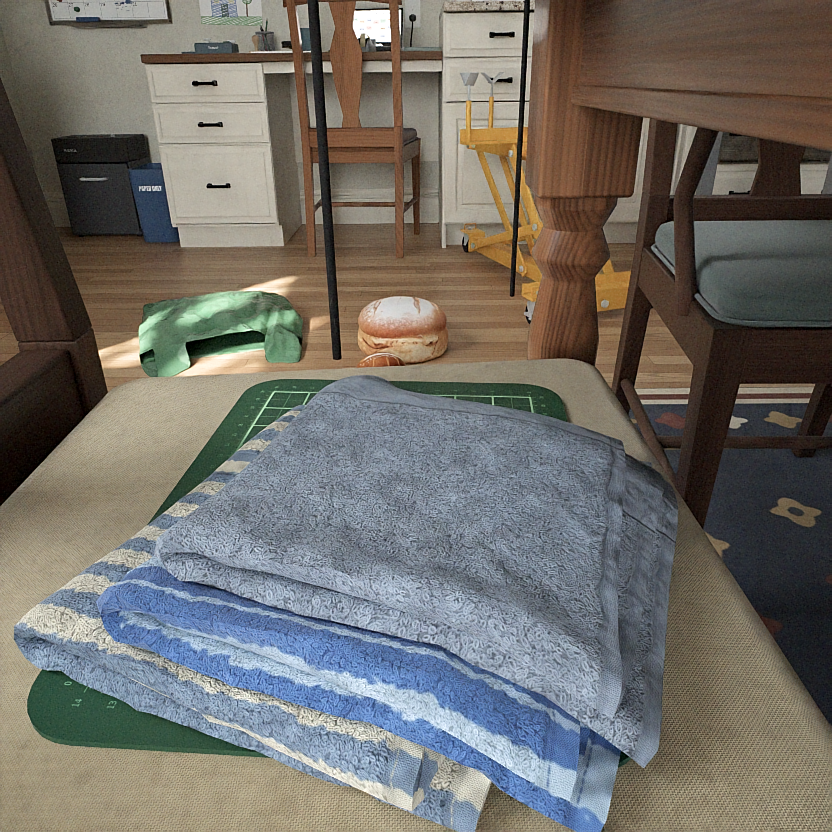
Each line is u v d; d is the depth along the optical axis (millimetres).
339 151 2713
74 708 236
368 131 2631
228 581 235
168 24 3080
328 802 207
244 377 503
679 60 316
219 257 2830
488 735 197
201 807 206
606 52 440
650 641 242
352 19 2429
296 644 214
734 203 1038
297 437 311
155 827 201
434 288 2383
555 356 627
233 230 2974
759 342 718
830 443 999
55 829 201
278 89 2914
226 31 3091
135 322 2084
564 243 585
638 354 1175
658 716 216
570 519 263
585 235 583
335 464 290
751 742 224
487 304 2210
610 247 2919
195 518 245
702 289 789
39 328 476
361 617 221
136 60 3145
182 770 218
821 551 1045
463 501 263
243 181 2807
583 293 609
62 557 315
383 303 1796
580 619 221
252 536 235
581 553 248
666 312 909
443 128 2718
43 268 457
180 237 2988
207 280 2509
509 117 2696
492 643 210
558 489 277
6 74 3120
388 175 3366
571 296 607
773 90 232
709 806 205
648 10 359
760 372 733
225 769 218
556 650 205
